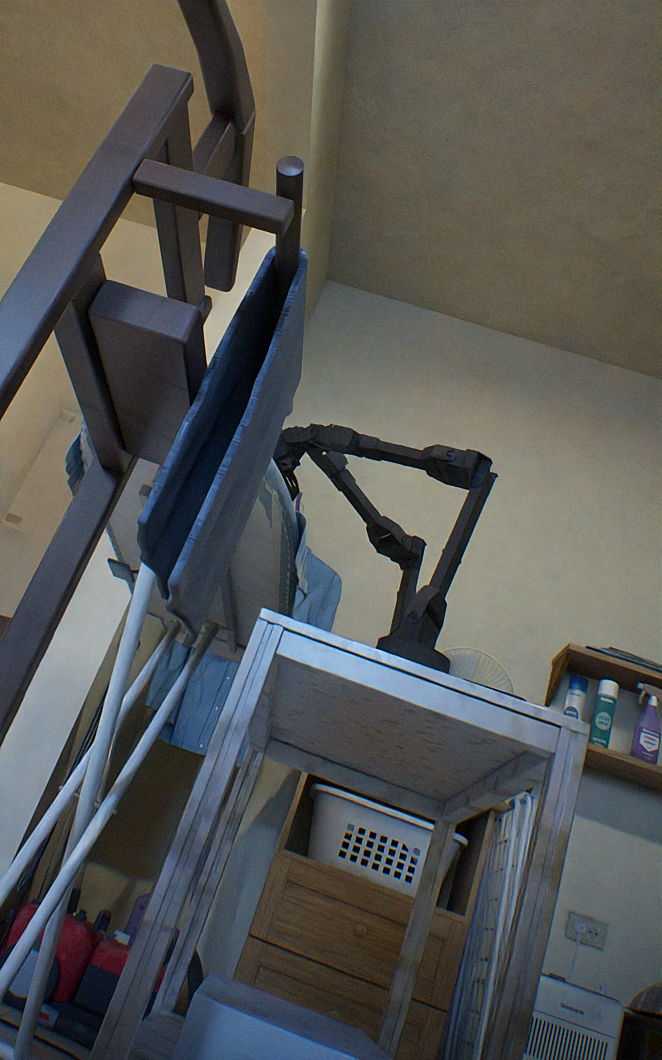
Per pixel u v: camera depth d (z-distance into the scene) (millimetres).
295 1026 1290
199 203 759
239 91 978
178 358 762
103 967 2151
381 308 4240
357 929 2556
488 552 3630
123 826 3083
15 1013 2020
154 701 2933
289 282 859
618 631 3467
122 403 871
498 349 4134
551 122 3164
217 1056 1162
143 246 4406
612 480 3802
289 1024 1285
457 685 1302
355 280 4254
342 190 3802
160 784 3158
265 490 1359
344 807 2811
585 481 3798
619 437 3908
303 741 2008
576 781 1238
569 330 4014
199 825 1195
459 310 4167
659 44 2786
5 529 3643
